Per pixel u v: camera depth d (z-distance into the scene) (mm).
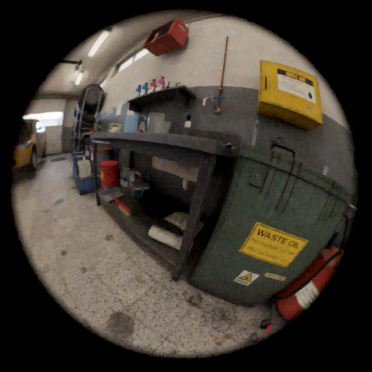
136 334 184
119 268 590
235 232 379
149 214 954
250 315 318
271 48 299
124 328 197
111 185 1413
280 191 274
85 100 1470
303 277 234
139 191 1133
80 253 541
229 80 664
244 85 618
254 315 308
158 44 604
